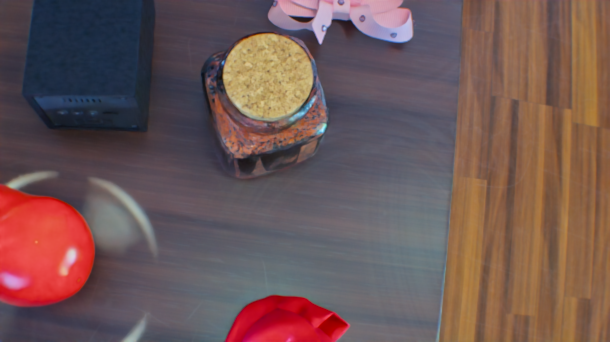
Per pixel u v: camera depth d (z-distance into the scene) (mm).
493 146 1575
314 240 434
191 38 455
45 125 435
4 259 351
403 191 445
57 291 364
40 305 373
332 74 458
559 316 1505
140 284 419
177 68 450
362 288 430
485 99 1597
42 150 431
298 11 458
